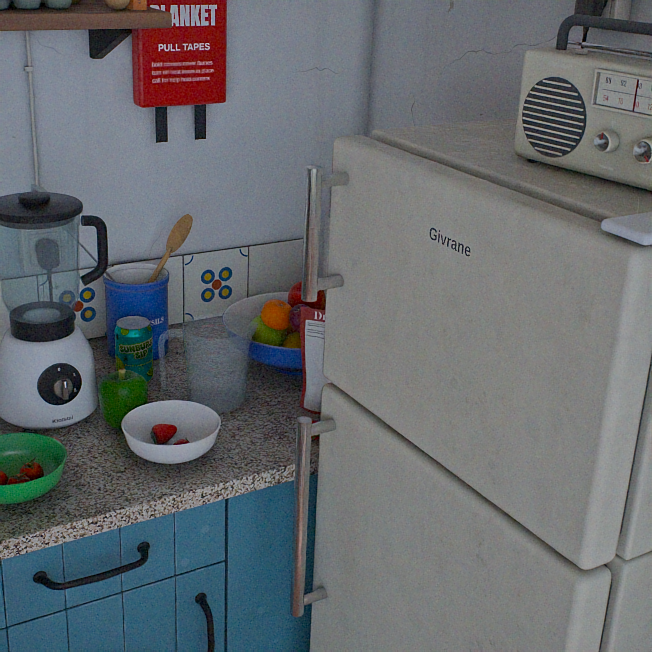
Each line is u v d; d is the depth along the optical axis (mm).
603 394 1010
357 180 1332
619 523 1079
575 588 1094
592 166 1172
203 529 1614
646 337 992
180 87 1912
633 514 1091
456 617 1298
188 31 1882
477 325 1164
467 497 1239
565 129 1188
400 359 1313
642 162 1101
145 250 2037
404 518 1367
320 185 1327
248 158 2087
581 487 1059
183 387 1850
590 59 1150
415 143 1327
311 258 1359
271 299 1916
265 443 1670
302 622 1804
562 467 1079
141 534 1554
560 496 1089
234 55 1992
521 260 1082
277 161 2126
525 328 1094
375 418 1411
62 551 1493
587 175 1202
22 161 1847
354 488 1471
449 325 1210
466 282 1169
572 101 1171
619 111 1123
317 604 1636
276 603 1754
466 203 1146
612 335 986
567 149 1191
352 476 1471
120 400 1646
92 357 1710
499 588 1210
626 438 1032
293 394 1843
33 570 1475
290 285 2241
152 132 1959
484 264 1136
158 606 1620
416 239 1240
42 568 1482
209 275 2124
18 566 1460
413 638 1398
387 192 1277
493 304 1134
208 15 1892
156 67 1874
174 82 1902
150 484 1537
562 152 1199
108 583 1553
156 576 1597
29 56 1779
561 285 1036
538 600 1150
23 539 1402
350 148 1337
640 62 1134
